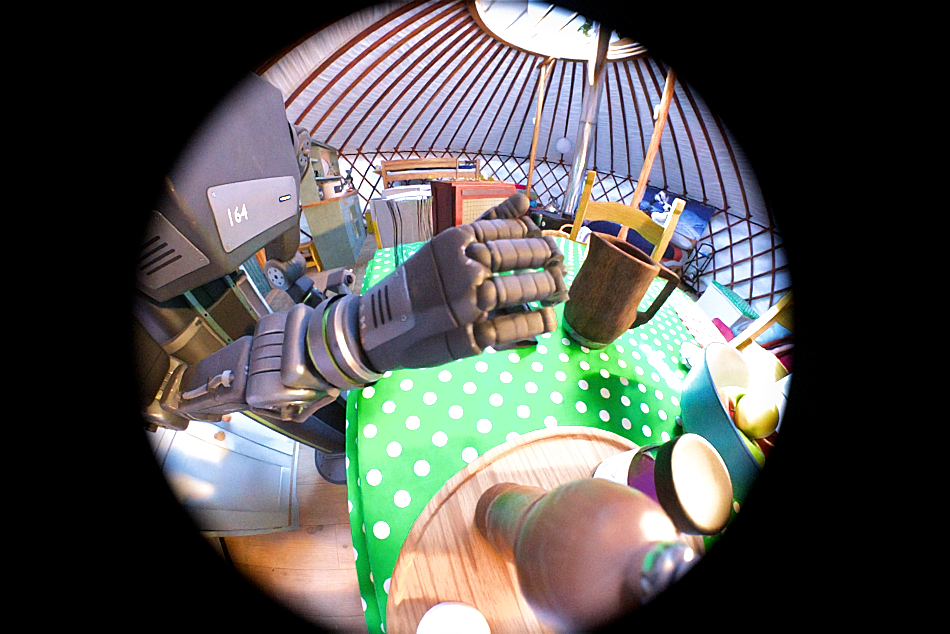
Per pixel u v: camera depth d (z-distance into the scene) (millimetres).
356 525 142
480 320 77
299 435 370
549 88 1580
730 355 159
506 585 76
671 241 2128
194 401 85
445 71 1344
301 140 209
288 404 99
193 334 142
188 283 98
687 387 166
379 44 709
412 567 86
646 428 190
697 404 136
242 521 258
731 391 137
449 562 91
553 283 80
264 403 88
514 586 75
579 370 269
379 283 97
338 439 513
